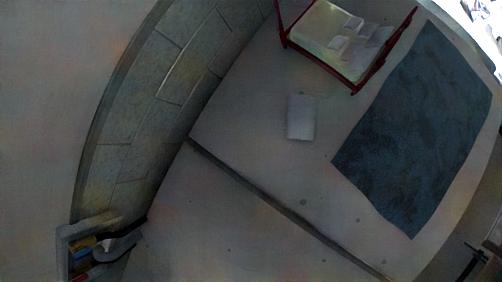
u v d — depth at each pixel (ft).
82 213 1.024
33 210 0.629
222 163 1.690
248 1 1.179
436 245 1.158
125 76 0.814
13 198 0.485
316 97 1.347
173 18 0.821
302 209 1.423
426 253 1.185
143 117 1.143
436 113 1.108
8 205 0.459
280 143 1.429
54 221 0.809
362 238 1.328
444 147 1.105
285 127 1.413
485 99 0.922
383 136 1.241
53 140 0.629
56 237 0.837
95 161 0.949
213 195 1.574
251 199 1.505
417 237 1.209
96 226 1.112
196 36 1.059
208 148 1.556
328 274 1.403
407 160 1.203
